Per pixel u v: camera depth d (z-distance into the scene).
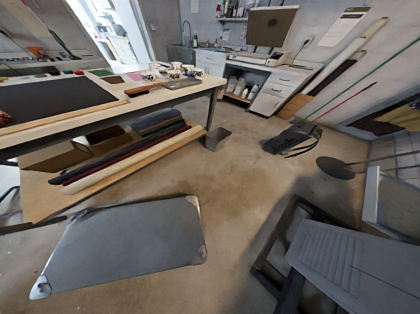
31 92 0.493
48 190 0.801
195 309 0.581
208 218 0.863
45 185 0.825
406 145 1.153
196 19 1.859
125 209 0.618
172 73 0.607
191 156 1.278
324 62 1.313
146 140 1.081
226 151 1.347
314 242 0.617
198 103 2.195
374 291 0.373
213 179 1.090
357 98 1.349
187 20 1.963
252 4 1.272
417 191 0.566
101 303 0.585
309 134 0.903
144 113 0.560
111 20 2.969
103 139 1.107
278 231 0.716
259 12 1.160
